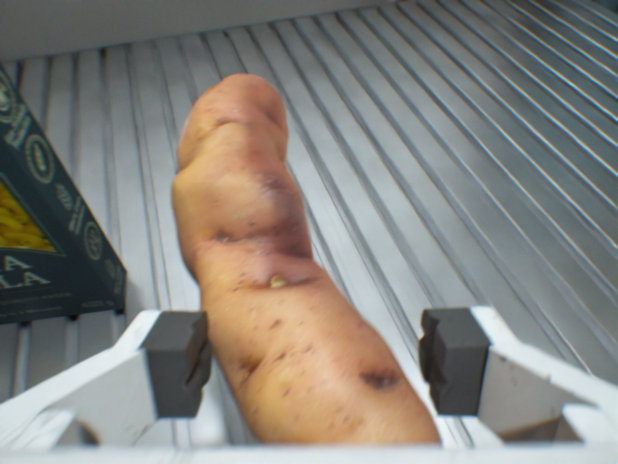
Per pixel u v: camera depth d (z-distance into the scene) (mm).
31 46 533
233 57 546
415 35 579
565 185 398
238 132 110
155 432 262
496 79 511
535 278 333
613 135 444
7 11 498
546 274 346
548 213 376
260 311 91
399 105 478
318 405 78
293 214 107
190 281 331
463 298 322
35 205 225
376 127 453
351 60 538
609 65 530
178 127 453
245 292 97
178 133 447
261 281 100
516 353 77
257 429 85
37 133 223
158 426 265
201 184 107
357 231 369
